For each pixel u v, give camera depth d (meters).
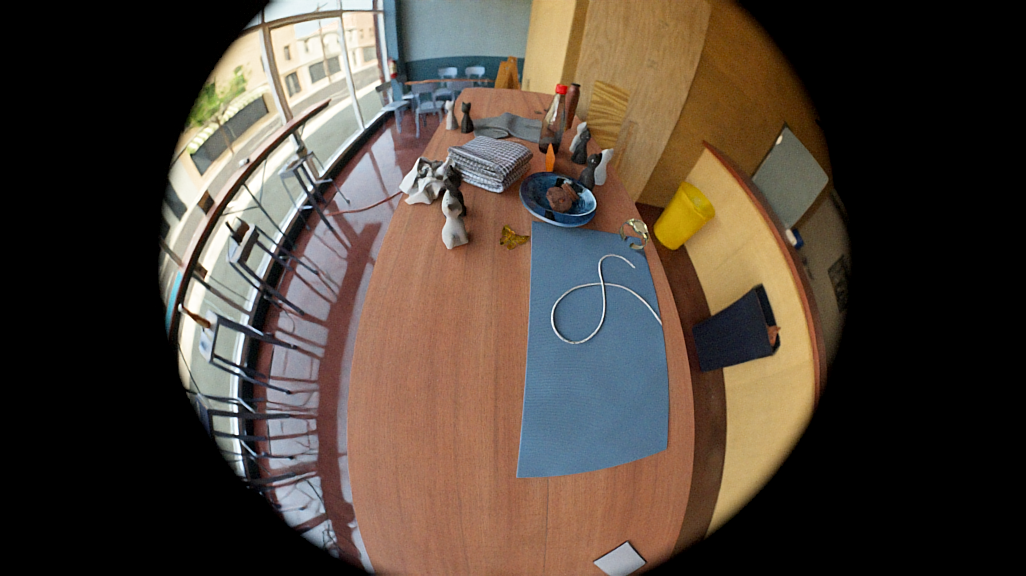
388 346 0.282
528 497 0.169
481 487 0.177
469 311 0.329
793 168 0.743
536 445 0.218
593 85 1.134
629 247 0.425
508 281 0.363
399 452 0.193
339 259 1.513
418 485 0.165
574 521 0.134
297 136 1.307
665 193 2.077
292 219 1.495
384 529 0.091
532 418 0.242
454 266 0.371
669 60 0.808
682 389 0.257
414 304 0.325
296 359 0.988
